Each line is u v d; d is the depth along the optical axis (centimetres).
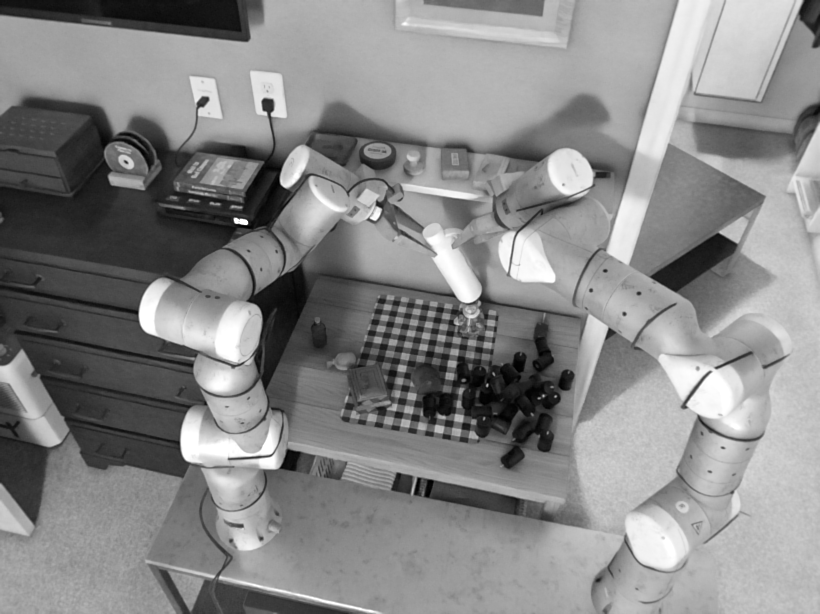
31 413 239.2
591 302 117.5
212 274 120.0
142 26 157.2
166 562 165.7
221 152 195.3
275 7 161.3
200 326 110.4
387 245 205.5
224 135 190.9
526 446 175.8
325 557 166.7
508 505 227.7
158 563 165.7
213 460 142.9
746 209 289.7
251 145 191.2
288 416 181.9
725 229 349.5
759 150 397.7
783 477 253.5
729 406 102.9
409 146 178.2
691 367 105.0
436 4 151.1
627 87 155.4
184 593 224.3
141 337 187.5
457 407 183.7
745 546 235.4
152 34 173.8
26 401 234.6
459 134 173.8
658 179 303.4
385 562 165.9
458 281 173.1
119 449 237.8
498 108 166.3
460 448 175.4
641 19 144.5
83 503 245.9
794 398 277.8
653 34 146.1
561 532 171.2
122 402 214.6
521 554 167.3
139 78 184.1
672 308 109.2
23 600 222.4
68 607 221.0
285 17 162.5
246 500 155.8
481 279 206.3
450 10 151.2
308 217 140.5
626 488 250.4
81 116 184.6
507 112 166.5
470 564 165.6
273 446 140.3
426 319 205.3
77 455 259.2
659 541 127.2
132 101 189.9
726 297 316.6
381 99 171.9
